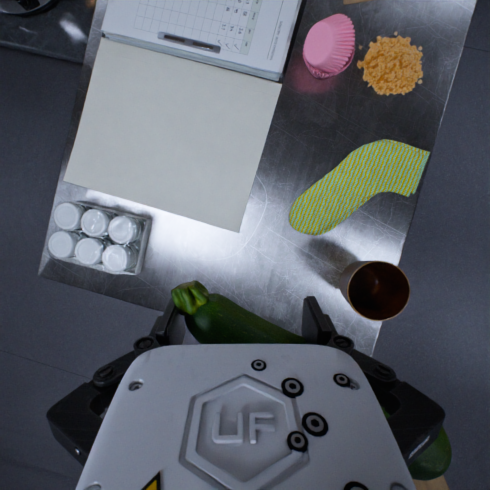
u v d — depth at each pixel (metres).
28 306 1.481
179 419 0.091
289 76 0.448
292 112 0.450
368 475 0.076
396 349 1.324
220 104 0.457
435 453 0.160
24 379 1.500
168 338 0.156
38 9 1.060
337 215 0.445
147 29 0.444
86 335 1.459
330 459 0.079
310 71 0.427
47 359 1.484
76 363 1.470
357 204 0.442
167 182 0.470
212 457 0.081
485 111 1.249
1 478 1.537
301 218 0.450
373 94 0.438
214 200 0.465
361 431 0.088
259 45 0.431
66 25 1.094
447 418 1.316
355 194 0.441
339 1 0.437
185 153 0.465
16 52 1.431
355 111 0.442
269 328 0.180
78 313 1.458
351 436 0.086
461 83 1.253
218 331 0.169
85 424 0.114
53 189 1.443
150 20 0.443
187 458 0.080
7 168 1.461
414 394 0.125
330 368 0.111
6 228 1.475
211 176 0.463
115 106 0.473
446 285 1.293
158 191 0.471
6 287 1.488
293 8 0.423
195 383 0.105
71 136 0.484
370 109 0.440
